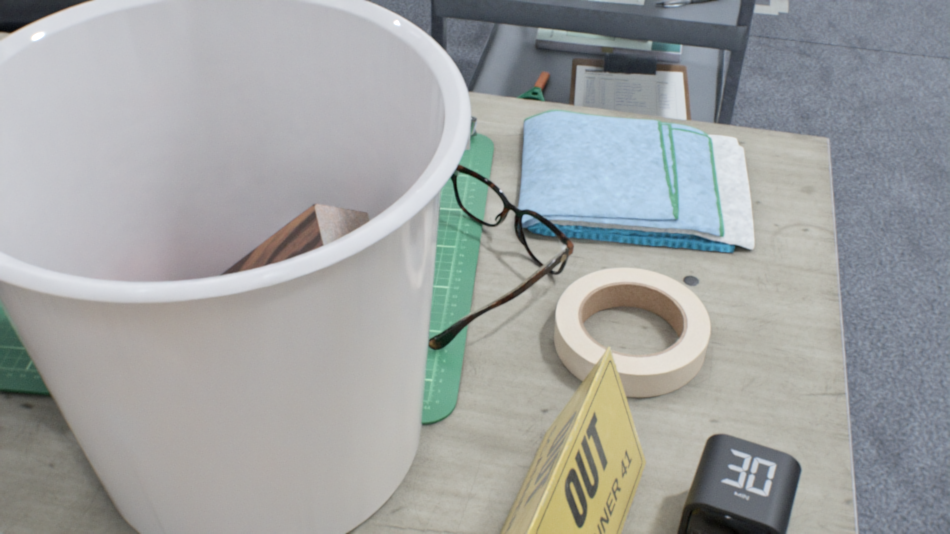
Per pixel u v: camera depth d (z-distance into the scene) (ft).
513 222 2.944
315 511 2.018
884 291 6.515
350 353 1.747
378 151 2.190
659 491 2.255
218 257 2.458
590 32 5.328
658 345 2.589
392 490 2.205
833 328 2.651
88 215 2.172
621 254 2.850
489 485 2.256
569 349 2.477
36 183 2.018
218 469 1.829
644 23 5.237
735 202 2.987
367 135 2.189
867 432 5.648
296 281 1.546
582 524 1.991
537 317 2.654
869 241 6.885
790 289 2.759
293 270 1.479
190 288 1.443
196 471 1.833
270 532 2.014
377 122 2.148
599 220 2.846
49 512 2.176
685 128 3.211
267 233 2.447
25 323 1.651
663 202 2.884
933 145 7.758
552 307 2.684
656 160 3.035
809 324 2.660
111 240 2.249
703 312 2.567
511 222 2.943
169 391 1.656
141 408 1.701
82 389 1.718
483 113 3.364
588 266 2.809
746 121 7.941
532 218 2.866
